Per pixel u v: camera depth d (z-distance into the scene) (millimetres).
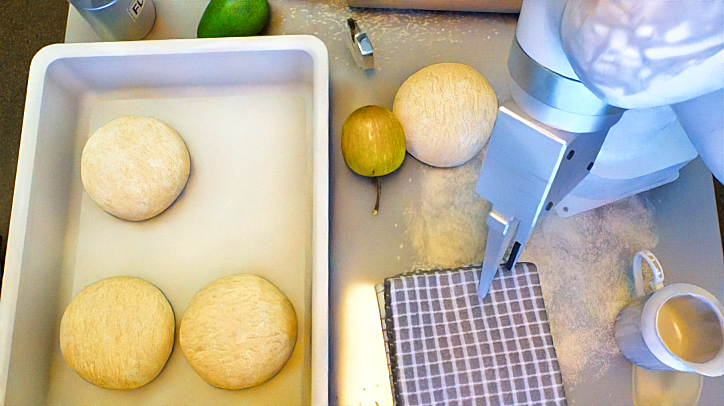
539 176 378
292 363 637
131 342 603
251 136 700
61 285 661
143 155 646
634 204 660
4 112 1704
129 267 670
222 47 648
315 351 568
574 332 632
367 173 643
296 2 741
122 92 716
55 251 657
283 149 694
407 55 716
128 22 702
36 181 634
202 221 679
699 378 615
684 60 266
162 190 653
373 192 679
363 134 623
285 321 613
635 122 522
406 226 667
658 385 615
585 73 288
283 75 691
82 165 664
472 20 723
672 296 548
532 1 333
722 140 405
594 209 661
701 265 641
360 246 665
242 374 595
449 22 724
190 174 693
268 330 601
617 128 543
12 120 1697
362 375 632
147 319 615
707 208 655
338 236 669
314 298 580
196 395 634
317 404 555
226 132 703
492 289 586
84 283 669
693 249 646
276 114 705
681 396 611
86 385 642
